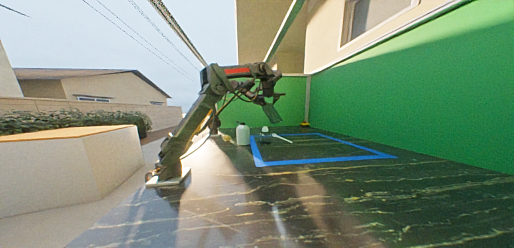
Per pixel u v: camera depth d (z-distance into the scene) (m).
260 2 1.297
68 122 1.925
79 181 1.025
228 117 1.295
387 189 0.291
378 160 0.450
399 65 0.569
